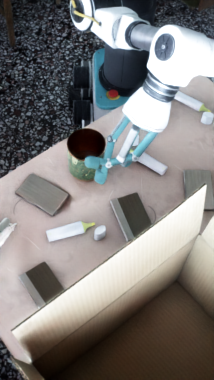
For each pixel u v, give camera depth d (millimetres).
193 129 1186
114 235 1035
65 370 884
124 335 923
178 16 2515
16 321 932
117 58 1565
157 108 831
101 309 719
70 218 1052
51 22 2450
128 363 896
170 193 1092
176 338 922
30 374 591
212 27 2484
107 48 1574
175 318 943
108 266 640
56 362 789
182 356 905
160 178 1111
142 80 1667
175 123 1193
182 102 1219
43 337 647
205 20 2511
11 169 1990
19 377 1575
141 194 1088
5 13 2160
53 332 659
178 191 1095
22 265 993
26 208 1060
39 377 641
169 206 1075
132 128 854
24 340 614
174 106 1221
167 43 775
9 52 2329
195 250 840
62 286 974
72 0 1050
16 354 899
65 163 1122
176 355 905
